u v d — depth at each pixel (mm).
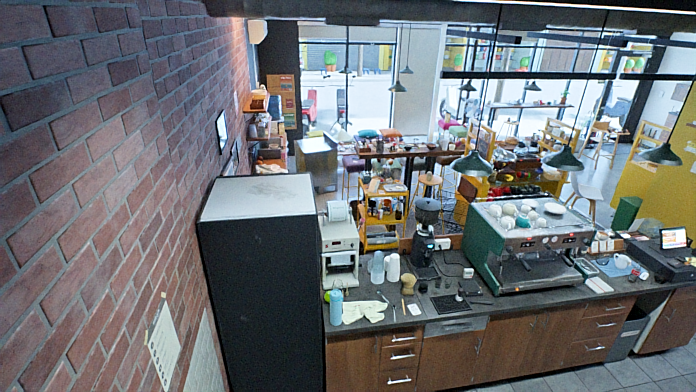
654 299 2849
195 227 1795
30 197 674
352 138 7044
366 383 2492
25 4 686
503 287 2393
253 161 4237
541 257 2639
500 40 2610
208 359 1869
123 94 1087
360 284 2544
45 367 681
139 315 1108
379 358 2394
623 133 6732
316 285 2051
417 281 2588
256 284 1970
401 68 6900
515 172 4828
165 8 1520
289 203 1932
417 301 2406
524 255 2415
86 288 838
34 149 692
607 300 2575
